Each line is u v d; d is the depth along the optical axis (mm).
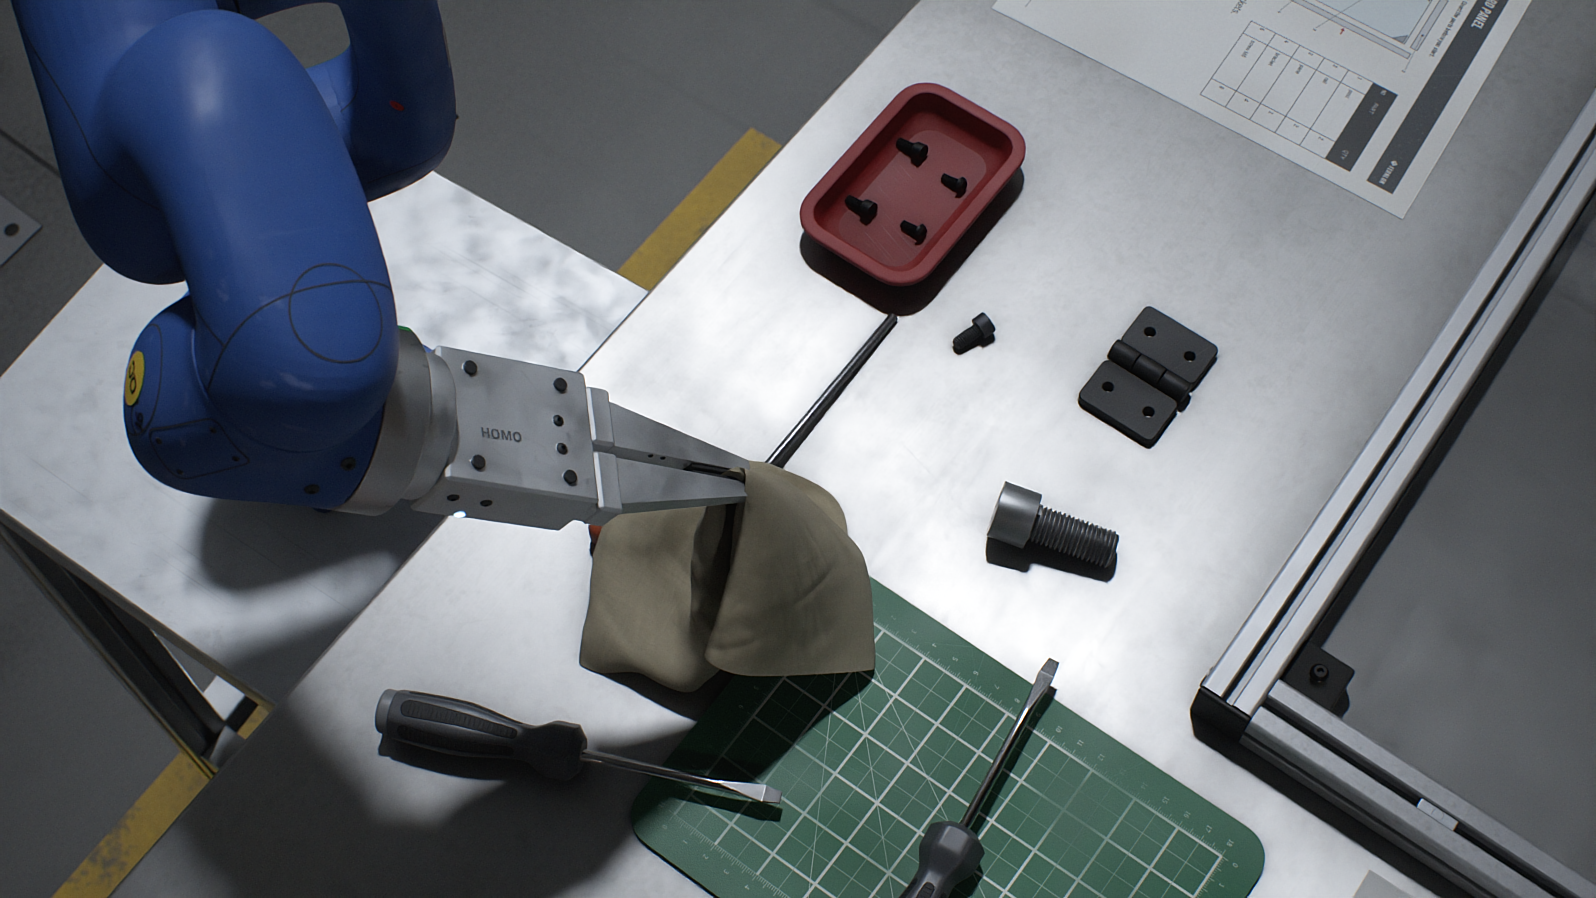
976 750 997
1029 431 1083
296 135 723
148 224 741
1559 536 1050
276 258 701
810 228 1118
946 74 1195
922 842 958
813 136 1174
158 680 1617
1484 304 1093
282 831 983
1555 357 1101
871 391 1095
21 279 2132
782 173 1162
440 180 1362
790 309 1120
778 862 971
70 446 1270
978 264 1132
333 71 1053
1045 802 984
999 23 1213
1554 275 1126
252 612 1215
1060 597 1037
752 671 946
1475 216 1145
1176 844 972
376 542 1236
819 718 1005
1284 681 991
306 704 1014
